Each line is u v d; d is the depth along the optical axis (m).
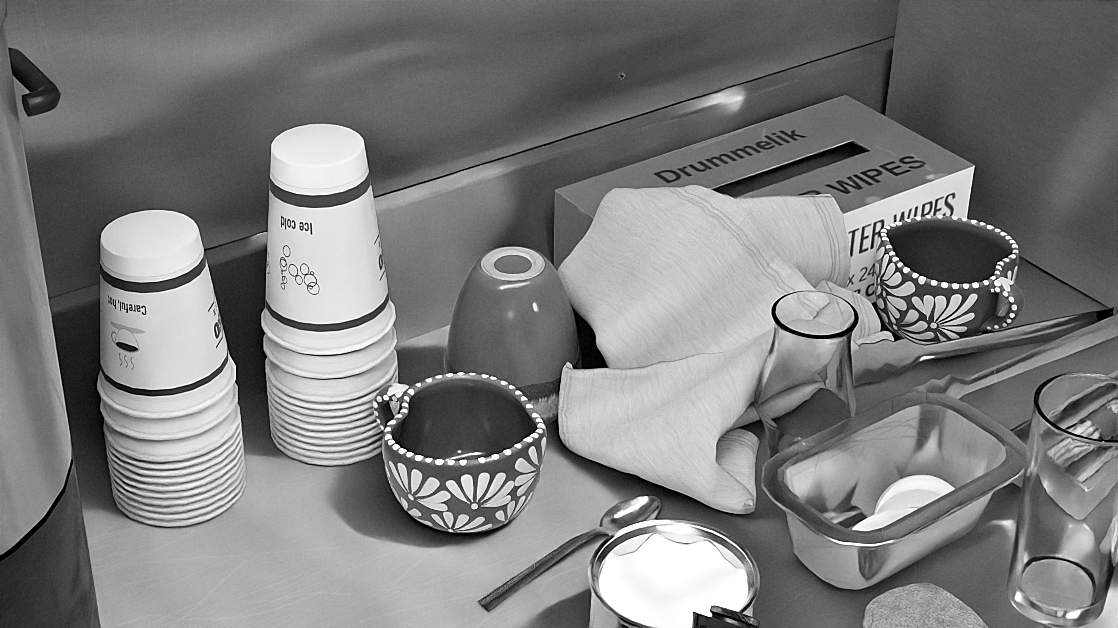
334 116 1.291
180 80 1.206
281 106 1.262
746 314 1.334
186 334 1.150
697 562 1.128
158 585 1.165
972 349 1.385
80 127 1.180
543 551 1.198
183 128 1.224
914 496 1.204
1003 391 1.358
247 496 1.242
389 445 1.180
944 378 1.311
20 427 0.920
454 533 1.212
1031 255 1.508
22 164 0.898
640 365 1.309
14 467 0.922
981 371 1.380
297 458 1.274
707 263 1.310
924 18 1.528
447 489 1.171
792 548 1.189
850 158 1.460
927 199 1.438
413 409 1.241
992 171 1.516
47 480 0.957
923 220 1.429
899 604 1.139
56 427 0.964
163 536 1.206
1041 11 1.420
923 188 1.428
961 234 1.438
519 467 1.182
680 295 1.301
